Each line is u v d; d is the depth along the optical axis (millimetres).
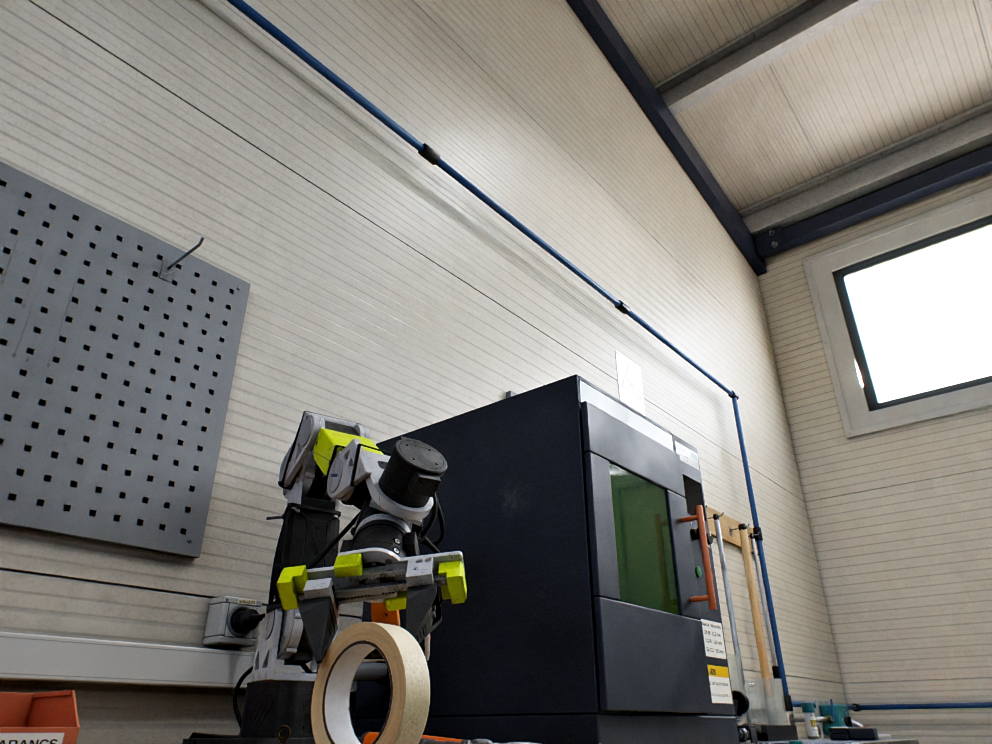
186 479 1244
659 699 1045
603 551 1046
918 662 3596
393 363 1778
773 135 4548
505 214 2315
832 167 4689
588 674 968
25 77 1252
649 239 3497
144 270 1301
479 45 2679
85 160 1294
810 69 4165
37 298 1139
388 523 681
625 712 1166
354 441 749
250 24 1741
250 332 1466
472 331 2085
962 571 3612
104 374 1205
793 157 4663
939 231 4279
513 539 1135
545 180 2776
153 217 1369
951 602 3596
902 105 4280
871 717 3642
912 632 3657
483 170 2420
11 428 1055
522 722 1008
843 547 4010
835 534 4061
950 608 3589
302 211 1688
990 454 3712
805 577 3822
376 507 691
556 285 2584
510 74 2814
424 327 1917
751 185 4882
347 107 1941
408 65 2246
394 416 1723
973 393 3850
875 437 4106
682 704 1093
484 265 2246
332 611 611
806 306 4666
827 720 3027
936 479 3831
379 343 1760
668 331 3325
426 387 1848
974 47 3951
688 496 1376
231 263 1481
